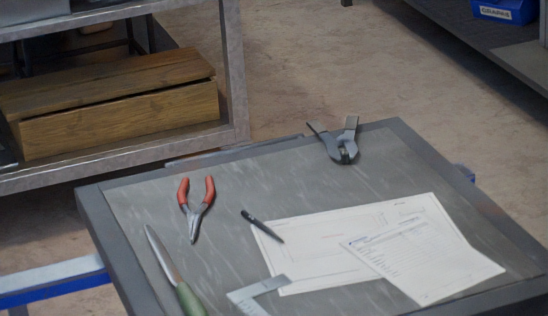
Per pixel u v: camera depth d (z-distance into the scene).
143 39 4.518
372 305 1.703
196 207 1.985
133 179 2.095
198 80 3.968
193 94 3.792
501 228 1.868
